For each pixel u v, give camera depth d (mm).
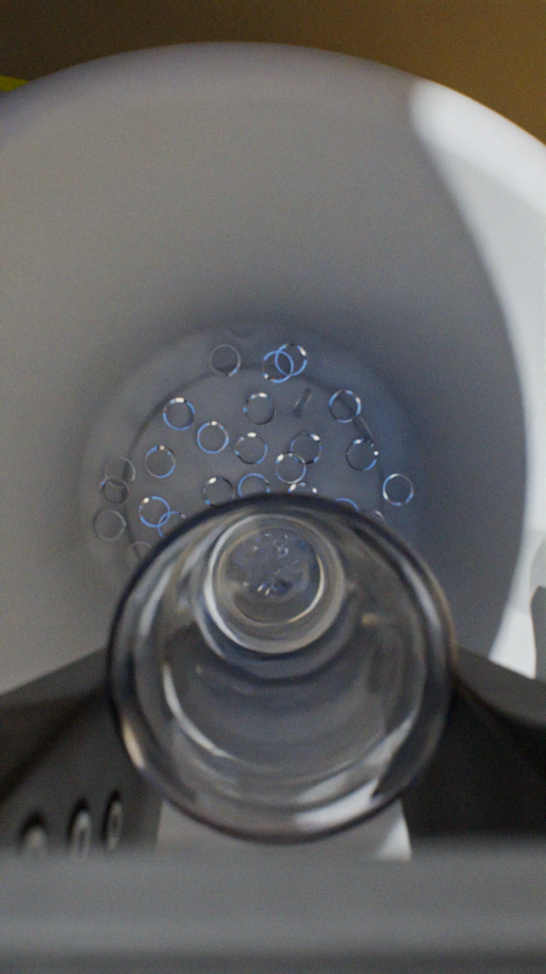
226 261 340
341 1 309
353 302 367
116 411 476
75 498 466
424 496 473
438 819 101
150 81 198
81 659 103
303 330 463
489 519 367
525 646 306
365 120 203
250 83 199
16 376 330
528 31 301
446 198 224
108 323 369
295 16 328
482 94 360
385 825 295
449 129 199
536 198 202
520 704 79
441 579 420
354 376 475
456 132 199
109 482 476
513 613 326
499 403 320
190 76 197
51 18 377
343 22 324
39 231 249
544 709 76
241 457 477
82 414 440
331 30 333
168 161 233
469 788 85
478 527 382
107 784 91
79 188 234
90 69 197
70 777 77
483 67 336
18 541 381
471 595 374
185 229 293
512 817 71
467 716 84
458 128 198
